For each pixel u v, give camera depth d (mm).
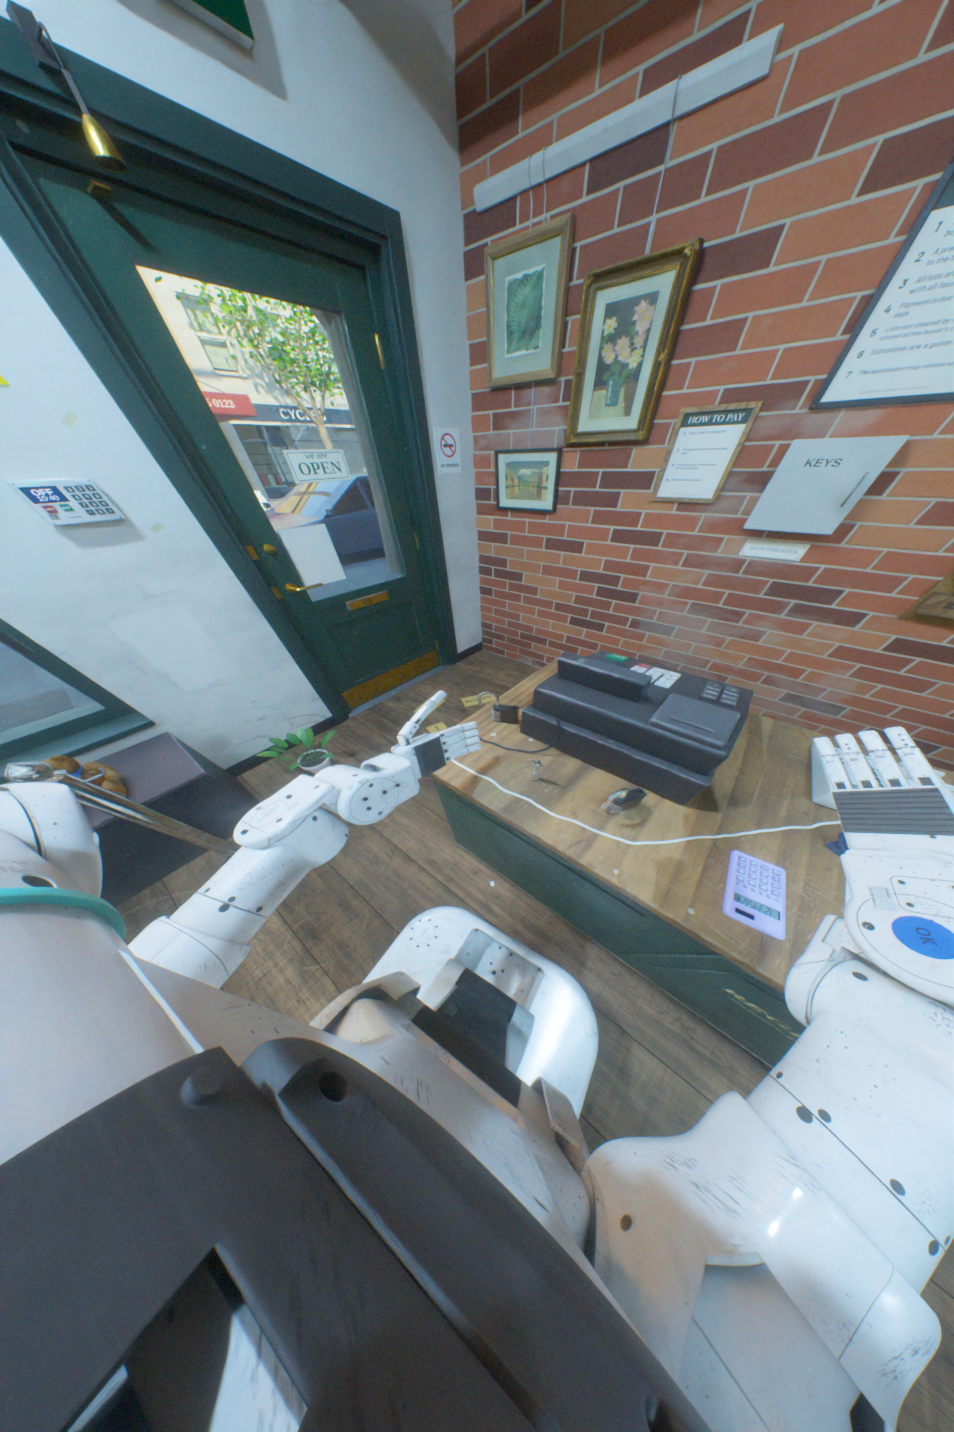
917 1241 161
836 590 1240
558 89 884
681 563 1479
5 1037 53
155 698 1262
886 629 1233
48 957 68
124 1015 65
